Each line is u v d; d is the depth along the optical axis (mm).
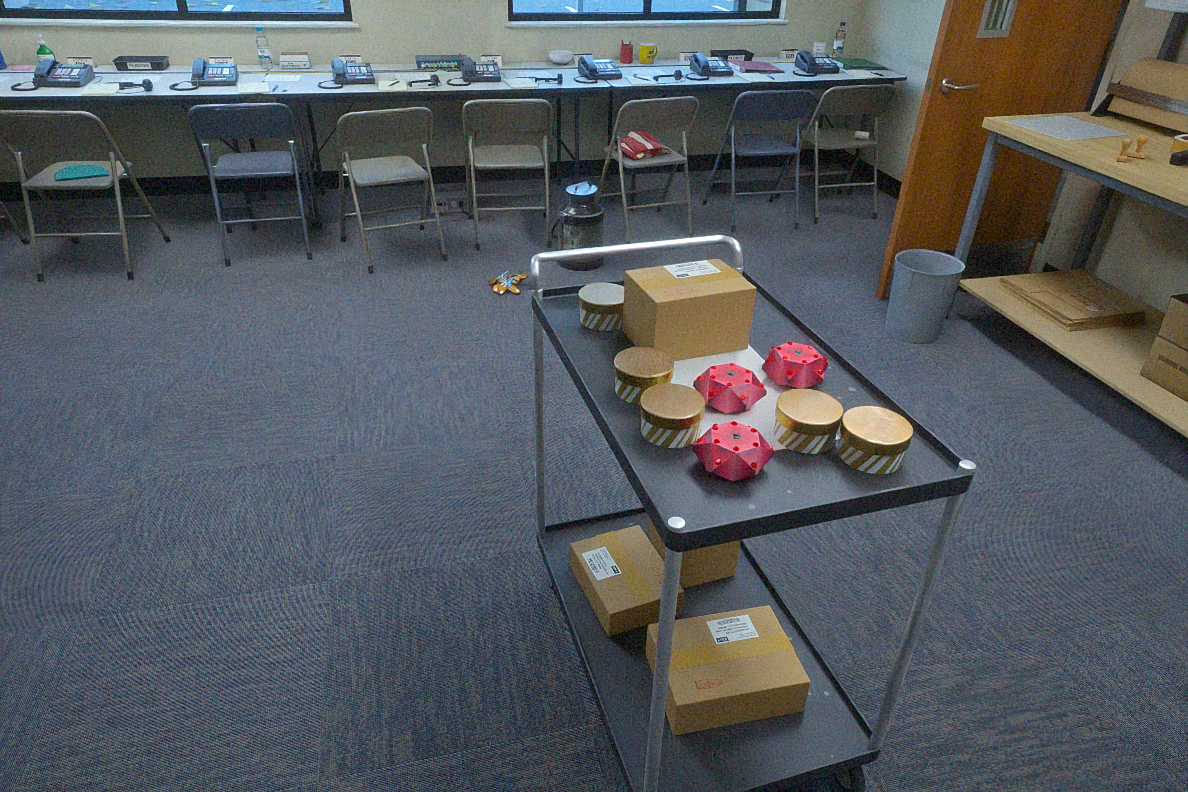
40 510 2503
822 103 4572
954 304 3916
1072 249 3937
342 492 2606
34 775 1784
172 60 4584
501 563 2351
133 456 2741
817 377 1524
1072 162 2936
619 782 1791
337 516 2507
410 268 4120
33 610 2170
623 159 4360
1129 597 2309
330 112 4913
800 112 4536
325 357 3334
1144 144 3008
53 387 3090
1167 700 2021
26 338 3402
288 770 1799
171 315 3613
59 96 3867
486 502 2580
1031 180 3870
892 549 2445
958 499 1334
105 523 2460
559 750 1852
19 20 4336
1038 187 3909
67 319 3554
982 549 2457
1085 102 3742
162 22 4475
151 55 4549
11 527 2438
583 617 1989
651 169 5586
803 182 5497
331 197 4995
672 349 1609
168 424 2903
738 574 2128
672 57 5228
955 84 3433
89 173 3863
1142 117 3193
